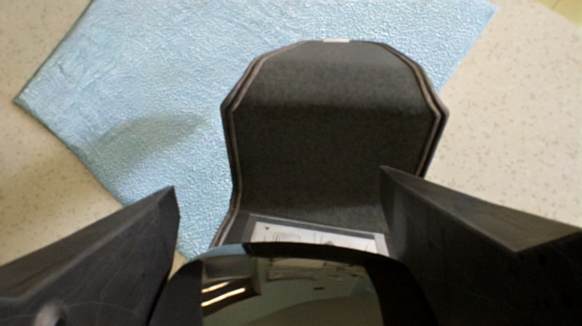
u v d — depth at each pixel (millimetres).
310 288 87
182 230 199
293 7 224
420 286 90
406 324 82
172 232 105
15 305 54
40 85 230
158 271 94
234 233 142
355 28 217
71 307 65
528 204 184
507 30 207
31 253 70
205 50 224
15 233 211
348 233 148
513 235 61
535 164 188
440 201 79
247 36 223
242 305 85
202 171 206
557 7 1126
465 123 197
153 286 92
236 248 101
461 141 195
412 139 128
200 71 221
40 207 213
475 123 197
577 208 181
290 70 123
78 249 70
